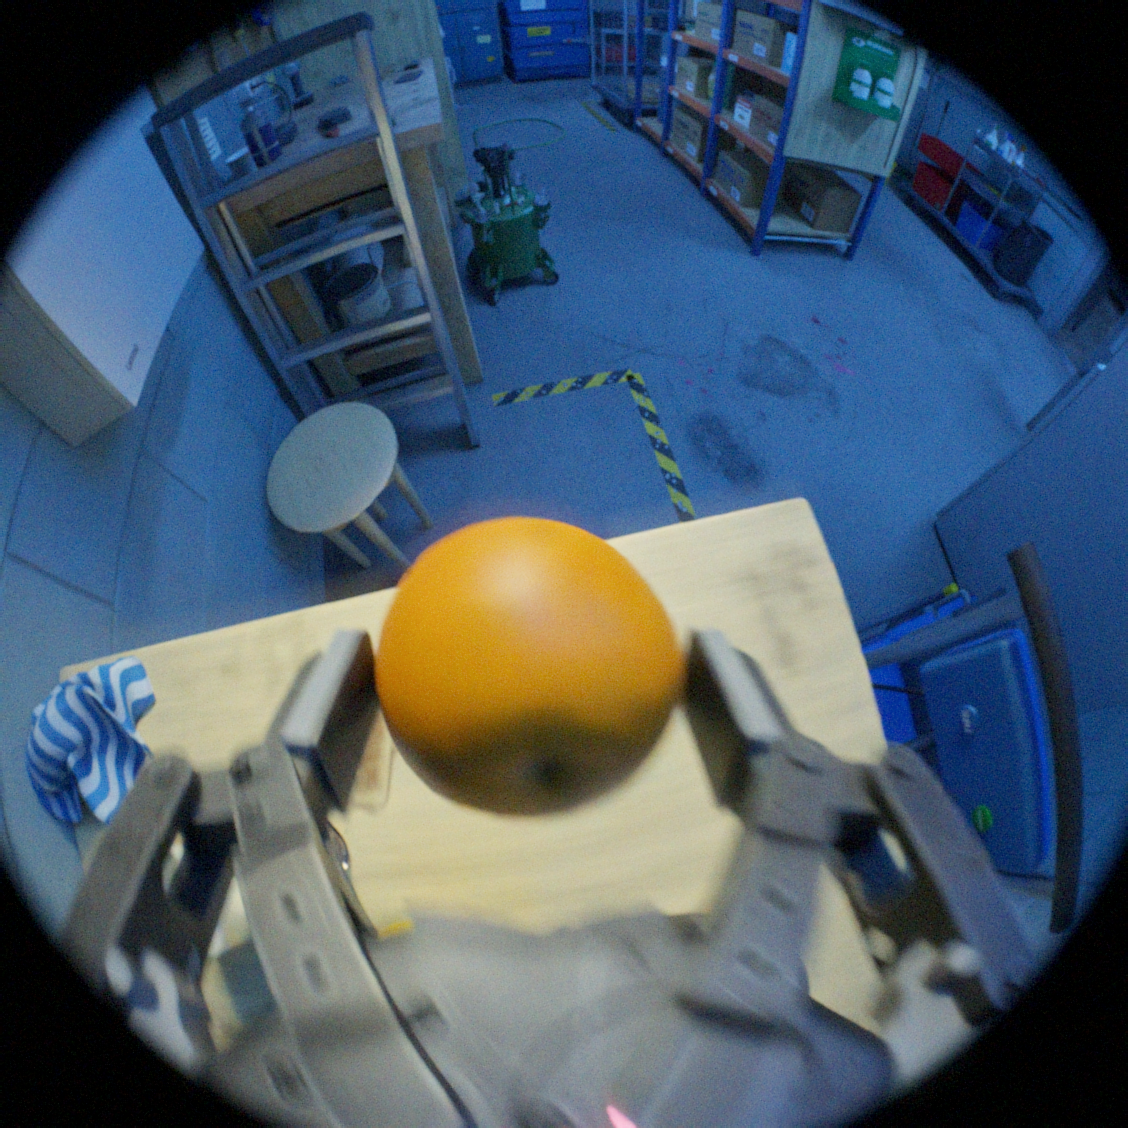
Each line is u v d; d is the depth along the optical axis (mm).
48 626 314
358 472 892
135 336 373
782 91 1333
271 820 54
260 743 67
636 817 274
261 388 960
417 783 286
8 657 240
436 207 882
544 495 1356
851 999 204
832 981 214
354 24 349
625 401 1455
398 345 1292
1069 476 663
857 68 735
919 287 1701
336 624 323
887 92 761
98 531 428
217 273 739
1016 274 1506
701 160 1833
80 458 394
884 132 996
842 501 1314
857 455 1367
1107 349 767
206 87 334
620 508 1333
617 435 1413
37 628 295
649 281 1657
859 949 221
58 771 228
